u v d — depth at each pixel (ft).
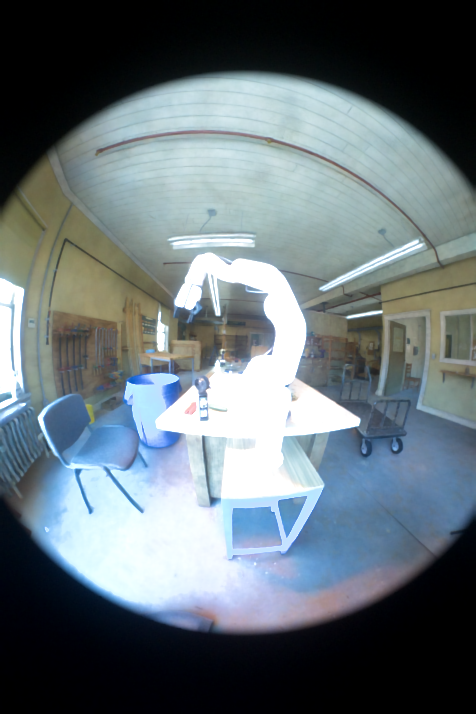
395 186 1.880
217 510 2.317
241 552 1.192
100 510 1.387
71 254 3.165
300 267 10.169
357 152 1.412
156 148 1.646
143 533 1.334
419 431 3.916
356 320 24.524
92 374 5.469
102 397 6.161
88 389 5.096
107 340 6.704
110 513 1.444
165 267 10.287
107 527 1.108
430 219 2.153
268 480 1.244
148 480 2.788
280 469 1.403
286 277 12.305
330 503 2.280
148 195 3.488
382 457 3.342
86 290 4.625
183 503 2.363
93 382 5.506
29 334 2.060
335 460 3.869
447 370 4.251
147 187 3.085
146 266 9.621
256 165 2.746
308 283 12.990
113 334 7.243
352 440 4.769
